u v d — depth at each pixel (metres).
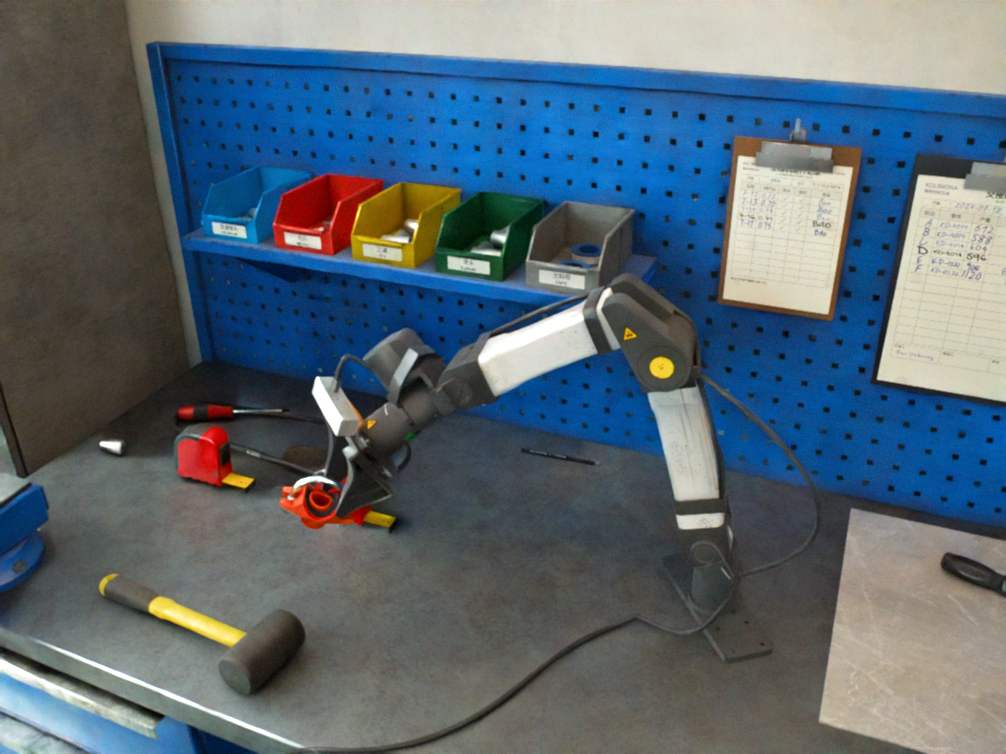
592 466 1.487
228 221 1.418
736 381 1.394
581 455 1.516
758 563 1.268
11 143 1.405
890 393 1.304
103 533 1.343
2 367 1.466
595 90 1.281
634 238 1.357
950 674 1.076
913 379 1.254
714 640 1.125
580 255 1.310
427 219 1.334
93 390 1.660
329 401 1.088
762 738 1.004
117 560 1.288
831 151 1.162
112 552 1.304
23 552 1.262
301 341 1.719
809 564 1.264
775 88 1.176
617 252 1.277
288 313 1.701
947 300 1.188
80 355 1.616
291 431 1.593
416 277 1.314
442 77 1.365
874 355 1.289
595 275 1.212
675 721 1.028
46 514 1.309
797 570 1.253
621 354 1.454
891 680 1.070
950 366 1.225
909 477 1.349
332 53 1.412
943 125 1.122
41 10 1.409
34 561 1.267
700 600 1.165
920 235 1.166
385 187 1.492
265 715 1.042
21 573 1.245
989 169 1.095
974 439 1.283
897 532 1.318
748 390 1.393
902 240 1.179
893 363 1.256
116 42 1.560
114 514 1.384
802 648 1.124
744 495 1.410
